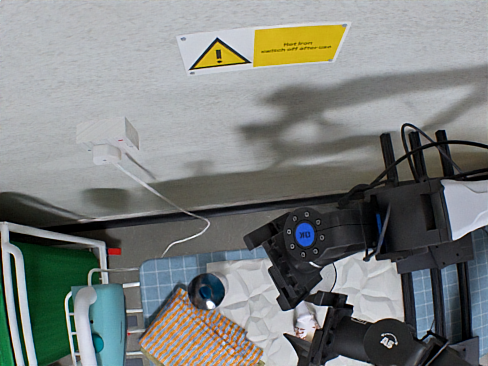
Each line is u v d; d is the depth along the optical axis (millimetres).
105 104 551
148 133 699
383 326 418
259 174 1149
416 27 431
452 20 412
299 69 525
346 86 597
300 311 721
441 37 455
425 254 784
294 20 406
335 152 999
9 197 1023
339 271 803
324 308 789
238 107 636
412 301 772
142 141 737
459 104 717
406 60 519
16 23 319
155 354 734
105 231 1707
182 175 1046
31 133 604
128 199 1278
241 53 462
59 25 345
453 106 727
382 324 420
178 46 431
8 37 337
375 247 411
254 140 822
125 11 349
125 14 354
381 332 416
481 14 392
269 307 788
